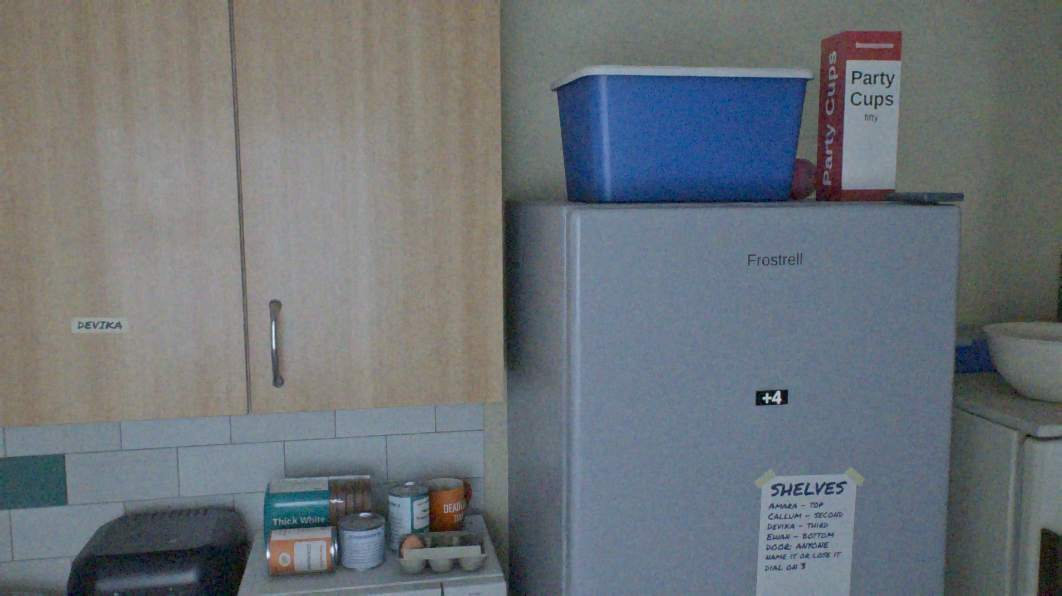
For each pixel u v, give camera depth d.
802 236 1.323
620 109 1.394
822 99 1.509
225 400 1.529
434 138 1.541
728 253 1.305
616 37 1.892
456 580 1.563
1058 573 1.483
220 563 1.578
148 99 1.453
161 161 1.467
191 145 1.472
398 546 1.618
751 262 1.313
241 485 1.851
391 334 1.567
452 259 1.571
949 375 1.393
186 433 1.819
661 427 1.318
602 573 1.327
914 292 1.366
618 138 1.403
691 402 1.322
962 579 1.697
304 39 1.485
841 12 1.975
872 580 1.410
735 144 1.444
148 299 1.488
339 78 1.502
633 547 1.332
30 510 1.783
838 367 1.358
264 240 1.510
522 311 1.672
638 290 1.287
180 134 1.467
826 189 1.501
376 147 1.525
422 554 1.568
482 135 1.555
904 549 1.414
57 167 1.441
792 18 1.957
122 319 1.484
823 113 1.506
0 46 1.407
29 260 1.449
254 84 1.479
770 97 1.440
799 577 1.386
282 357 1.538
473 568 1.589
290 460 1.863
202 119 1.471
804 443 1.362
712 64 1.936
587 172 1.456
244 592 1.520
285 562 1.558
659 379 1.309
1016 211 2.108
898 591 1.421
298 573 1.592
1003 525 1.583
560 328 1.348
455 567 1.611
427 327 1.577
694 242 1.294
